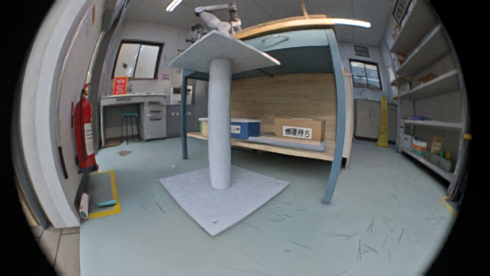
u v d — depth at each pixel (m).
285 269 0.219
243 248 0.323
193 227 0.404
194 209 0.499
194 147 1.637
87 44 0.220
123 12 0.763
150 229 0.330
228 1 1.608
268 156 1.331
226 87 0.632
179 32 2.373
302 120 0.782
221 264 0.251
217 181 0.681
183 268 0.208
